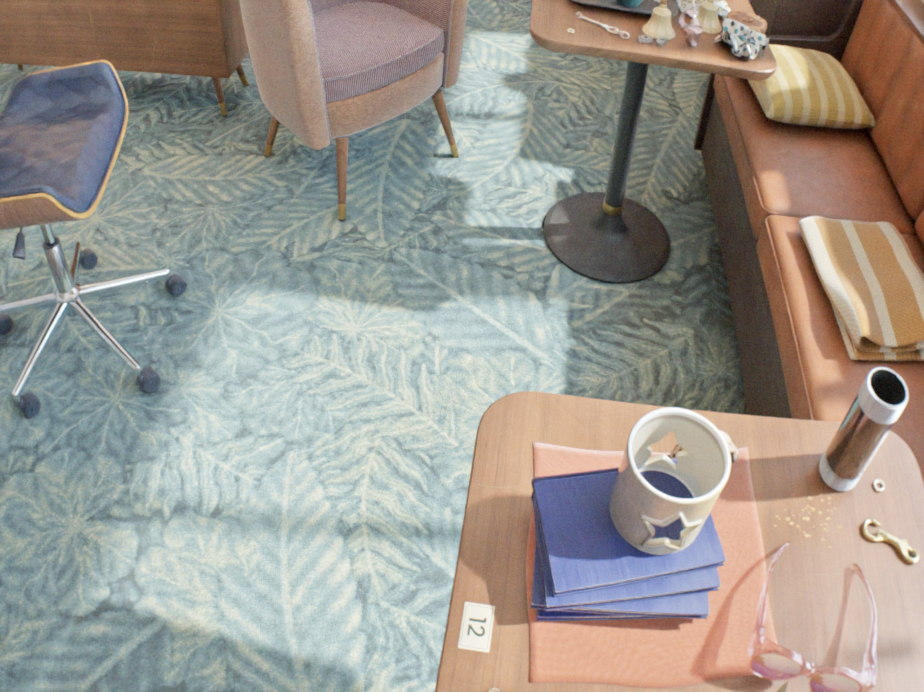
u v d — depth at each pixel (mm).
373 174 2573
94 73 1781
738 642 670
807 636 664
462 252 2278
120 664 1310
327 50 2282
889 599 681
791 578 721
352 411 1831
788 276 1541
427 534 1579
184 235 2323
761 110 2059
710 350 1975
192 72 2734
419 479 1686
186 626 1391
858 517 769
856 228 1593
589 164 2632
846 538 750
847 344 1369
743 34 1690
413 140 2731
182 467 1690
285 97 2206
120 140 1732
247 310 2085
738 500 804
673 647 675
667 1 1850
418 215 2409
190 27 2624
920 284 1390
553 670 665
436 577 1500
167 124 2813
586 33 1713
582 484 771
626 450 695
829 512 780
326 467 1707
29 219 1433
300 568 1509
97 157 1615
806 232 1596
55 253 1781
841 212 1712
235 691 1292
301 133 2240
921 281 1397
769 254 1647
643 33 1726
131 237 2312
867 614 672
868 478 809
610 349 1985
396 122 2822
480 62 3190
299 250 2277
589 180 2561
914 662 620
